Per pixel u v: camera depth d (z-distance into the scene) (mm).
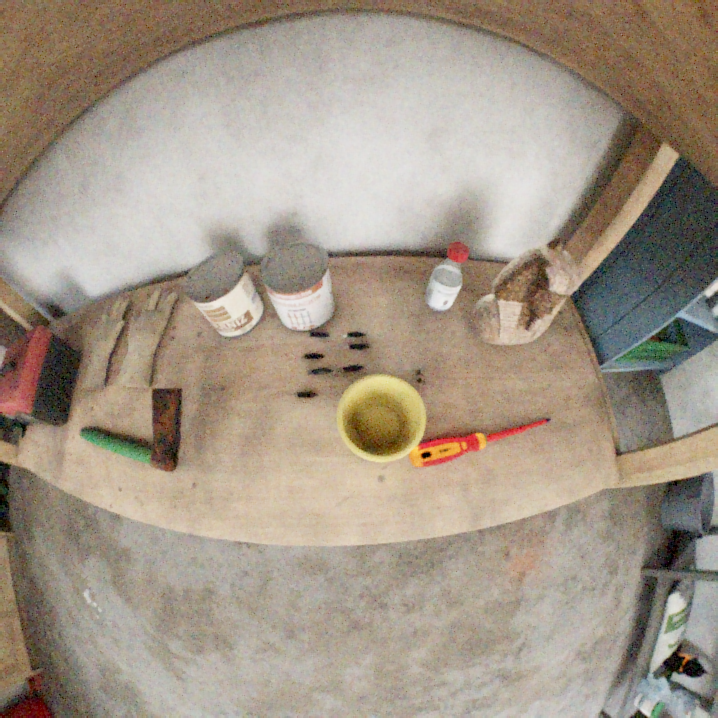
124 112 126
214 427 370
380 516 331
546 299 308
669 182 161
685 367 554
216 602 431
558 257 269
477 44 125
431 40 135
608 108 134
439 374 416
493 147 309
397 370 417
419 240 536
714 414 367
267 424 376
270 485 342
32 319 365
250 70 164
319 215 460
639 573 406
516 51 115
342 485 347
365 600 465
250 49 126
